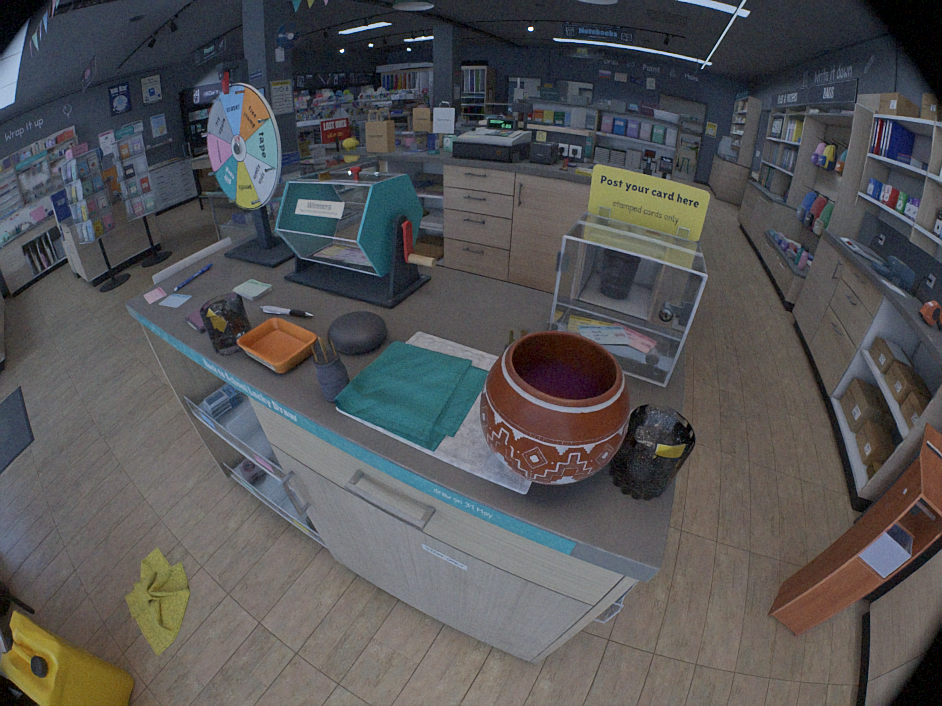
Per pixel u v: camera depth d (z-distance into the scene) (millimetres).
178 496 1326
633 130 3114
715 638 899
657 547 359
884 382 1163
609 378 431
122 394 1796
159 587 983
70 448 1428
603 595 457
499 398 372
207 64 5267
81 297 2951
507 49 8044
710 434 1633
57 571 897
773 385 1910
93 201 2510
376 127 2458
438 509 519
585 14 4177
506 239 2411
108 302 2780
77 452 1417
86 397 1753
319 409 525
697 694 759
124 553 1068
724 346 2225
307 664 897
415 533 616
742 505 1305
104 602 880
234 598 1034
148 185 2991
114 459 1425
